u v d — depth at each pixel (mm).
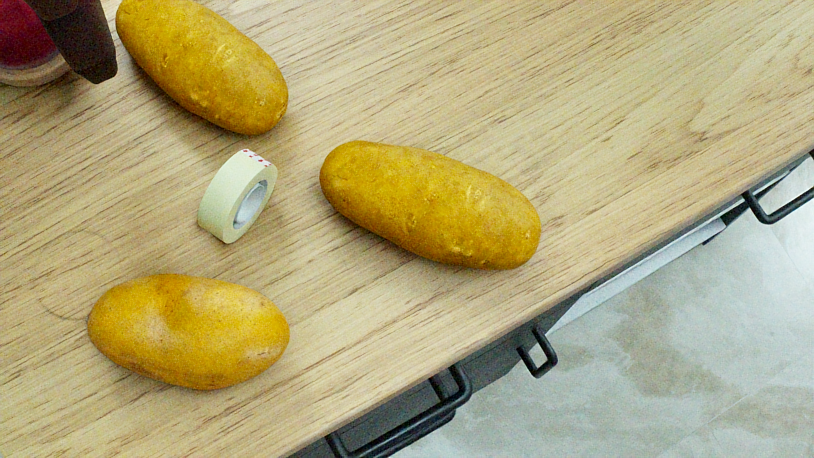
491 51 589
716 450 1360
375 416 808
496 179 515
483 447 1355
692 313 1431
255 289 533
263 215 548
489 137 569
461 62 586
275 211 549
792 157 574
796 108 584
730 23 603
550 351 865
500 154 566
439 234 501
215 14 548
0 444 498
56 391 510
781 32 603
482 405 1376
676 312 1431
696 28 601
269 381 516
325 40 588
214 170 557
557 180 561
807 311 1436
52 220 544
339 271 538
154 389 512
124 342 470
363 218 514
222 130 566
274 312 483
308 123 569
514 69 585
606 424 1370
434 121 572
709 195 561
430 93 578
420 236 505
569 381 1391
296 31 590
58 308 526
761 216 794
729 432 1369
